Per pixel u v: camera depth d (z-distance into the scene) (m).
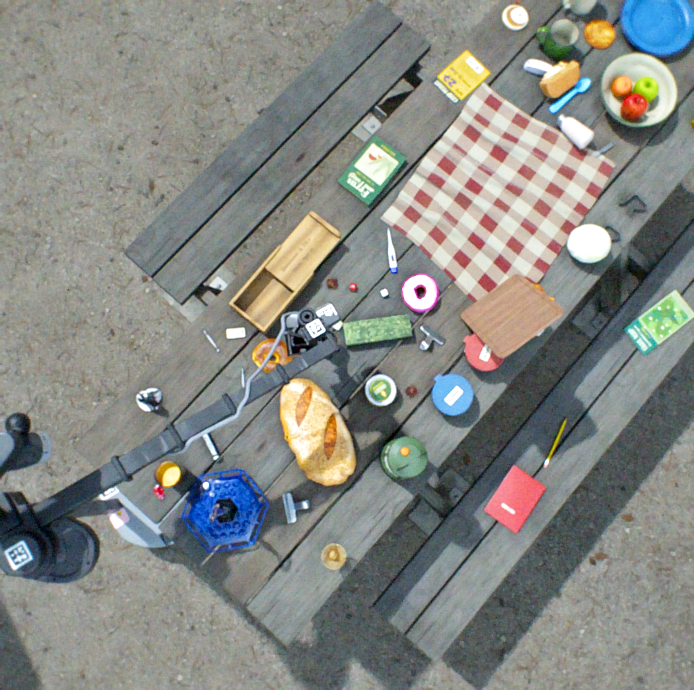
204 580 2.732
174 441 1.663
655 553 2.866
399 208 2.218
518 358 2.178
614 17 2.382
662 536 2.878
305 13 3.128
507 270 2.212
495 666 2.756
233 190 2.522
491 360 2.102
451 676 2.739
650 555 2.863
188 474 2.058
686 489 2.915
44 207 2.915
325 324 1.722
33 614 2.672
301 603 2.024
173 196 2.959
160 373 2.097
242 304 2.140
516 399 2.925
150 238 2.475
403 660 2.736
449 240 2.220
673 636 2.820
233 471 2.068
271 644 2.713
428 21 3.162
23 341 2.825
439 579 2.363
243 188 2.525
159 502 2.040
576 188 2.276
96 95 3.004
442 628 2.339
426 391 2.143
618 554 2.855
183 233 2.485
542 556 2.833
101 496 2.599
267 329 2.110
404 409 2.130
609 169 2.293
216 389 2.101
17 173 2.929
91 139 2.973
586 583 2.825
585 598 2.819
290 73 3.079
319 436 2.007
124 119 2.996
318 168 3.021
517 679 2.754
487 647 2.765
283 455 2.084
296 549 2.047
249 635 2.712
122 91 3.015
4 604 2.670
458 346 2.171
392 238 2.210
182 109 3.020
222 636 2.705
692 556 2.871
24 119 2.966
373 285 2.183
